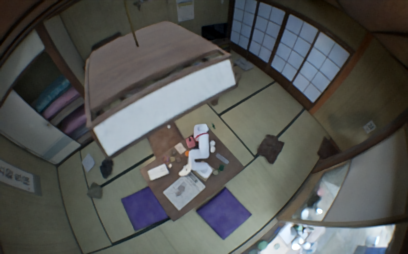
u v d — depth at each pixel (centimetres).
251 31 253.6
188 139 160.7
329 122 200.4
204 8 226.1
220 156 162.1
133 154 197.3
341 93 153.0
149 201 159.9
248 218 152.7
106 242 124.1
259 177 180.7
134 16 168.7
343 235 130.6
